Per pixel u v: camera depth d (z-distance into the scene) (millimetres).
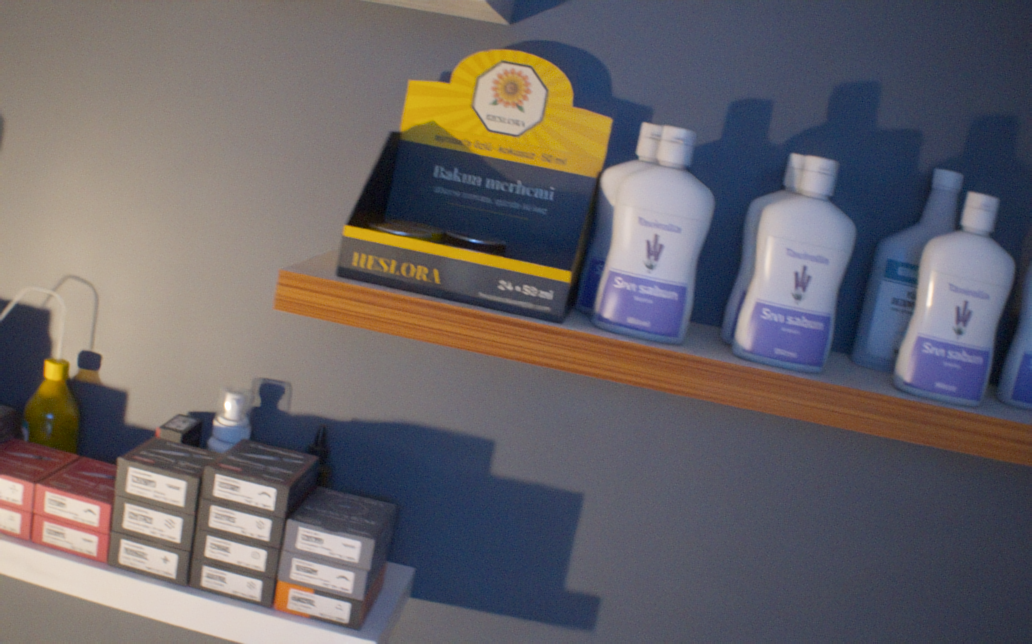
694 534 1410
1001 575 1373
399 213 1358
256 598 1252
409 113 1342
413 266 1191
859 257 1343
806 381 1136
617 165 1260
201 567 1255
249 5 1383
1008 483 1357
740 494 1397
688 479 1401
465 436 1425
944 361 1141
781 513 1394
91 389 1474
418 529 1448
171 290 1443
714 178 1350
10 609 1535
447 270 1187
